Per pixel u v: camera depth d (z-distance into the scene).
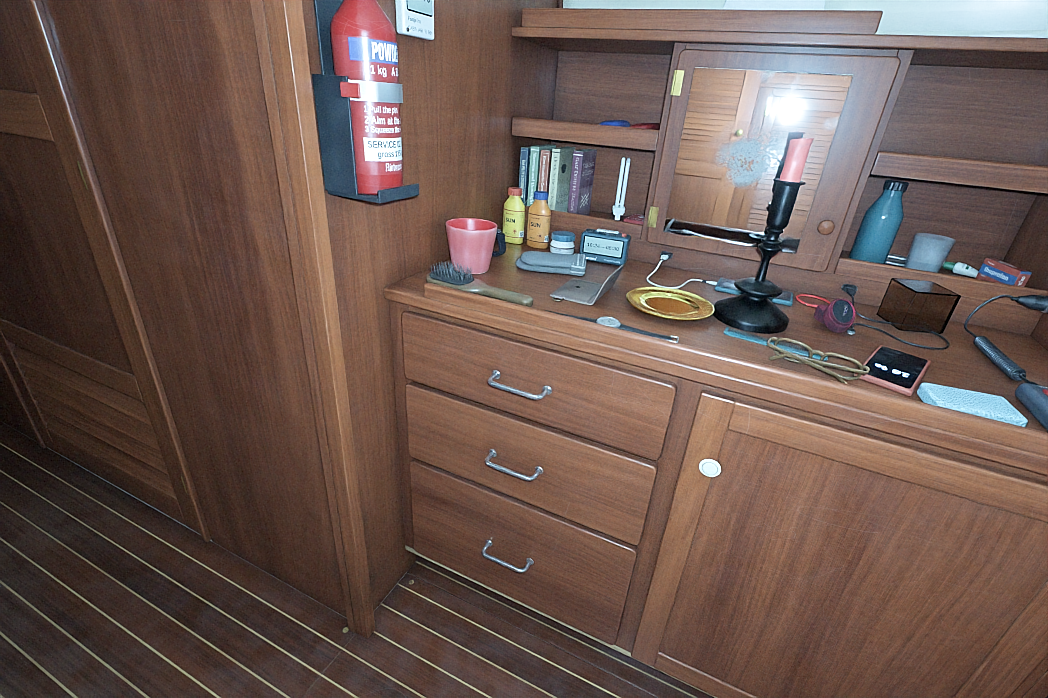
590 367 0.794
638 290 0.967
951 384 0.732
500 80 1.114
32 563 1.247
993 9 0.830
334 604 1.177
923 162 0.908
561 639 1.166
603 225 1.209
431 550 1.180
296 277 0.756
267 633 1.131
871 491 0.687
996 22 0.835
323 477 0.980
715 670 0.946
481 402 0.925
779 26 0.906
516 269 1.076
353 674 1.066
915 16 0.891
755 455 0.739
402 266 0.962
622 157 1.376
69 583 1.206
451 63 0.943
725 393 0.734
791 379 0.675
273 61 0.621
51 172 0.972
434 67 0.901
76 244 1.039
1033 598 0.650
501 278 1.016
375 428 1.015
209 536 1.332
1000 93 1.013
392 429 1.073
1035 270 0.981
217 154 0.754
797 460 0.715
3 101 0.936
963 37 0.810
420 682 1.061
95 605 1.162
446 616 1.198
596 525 0.922
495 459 0.968
